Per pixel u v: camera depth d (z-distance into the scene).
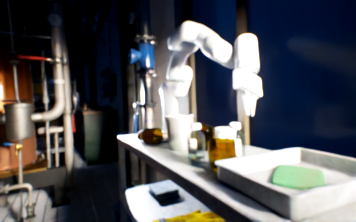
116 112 3.618
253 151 0.788
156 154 0.790
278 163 0.601
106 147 3.548
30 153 2.244
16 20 2.150
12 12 2.119
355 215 0.363
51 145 5.180
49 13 1.590
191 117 0.837
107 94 4.444
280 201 0.355
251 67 0.692
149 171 1.789
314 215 0.357
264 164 0.579
